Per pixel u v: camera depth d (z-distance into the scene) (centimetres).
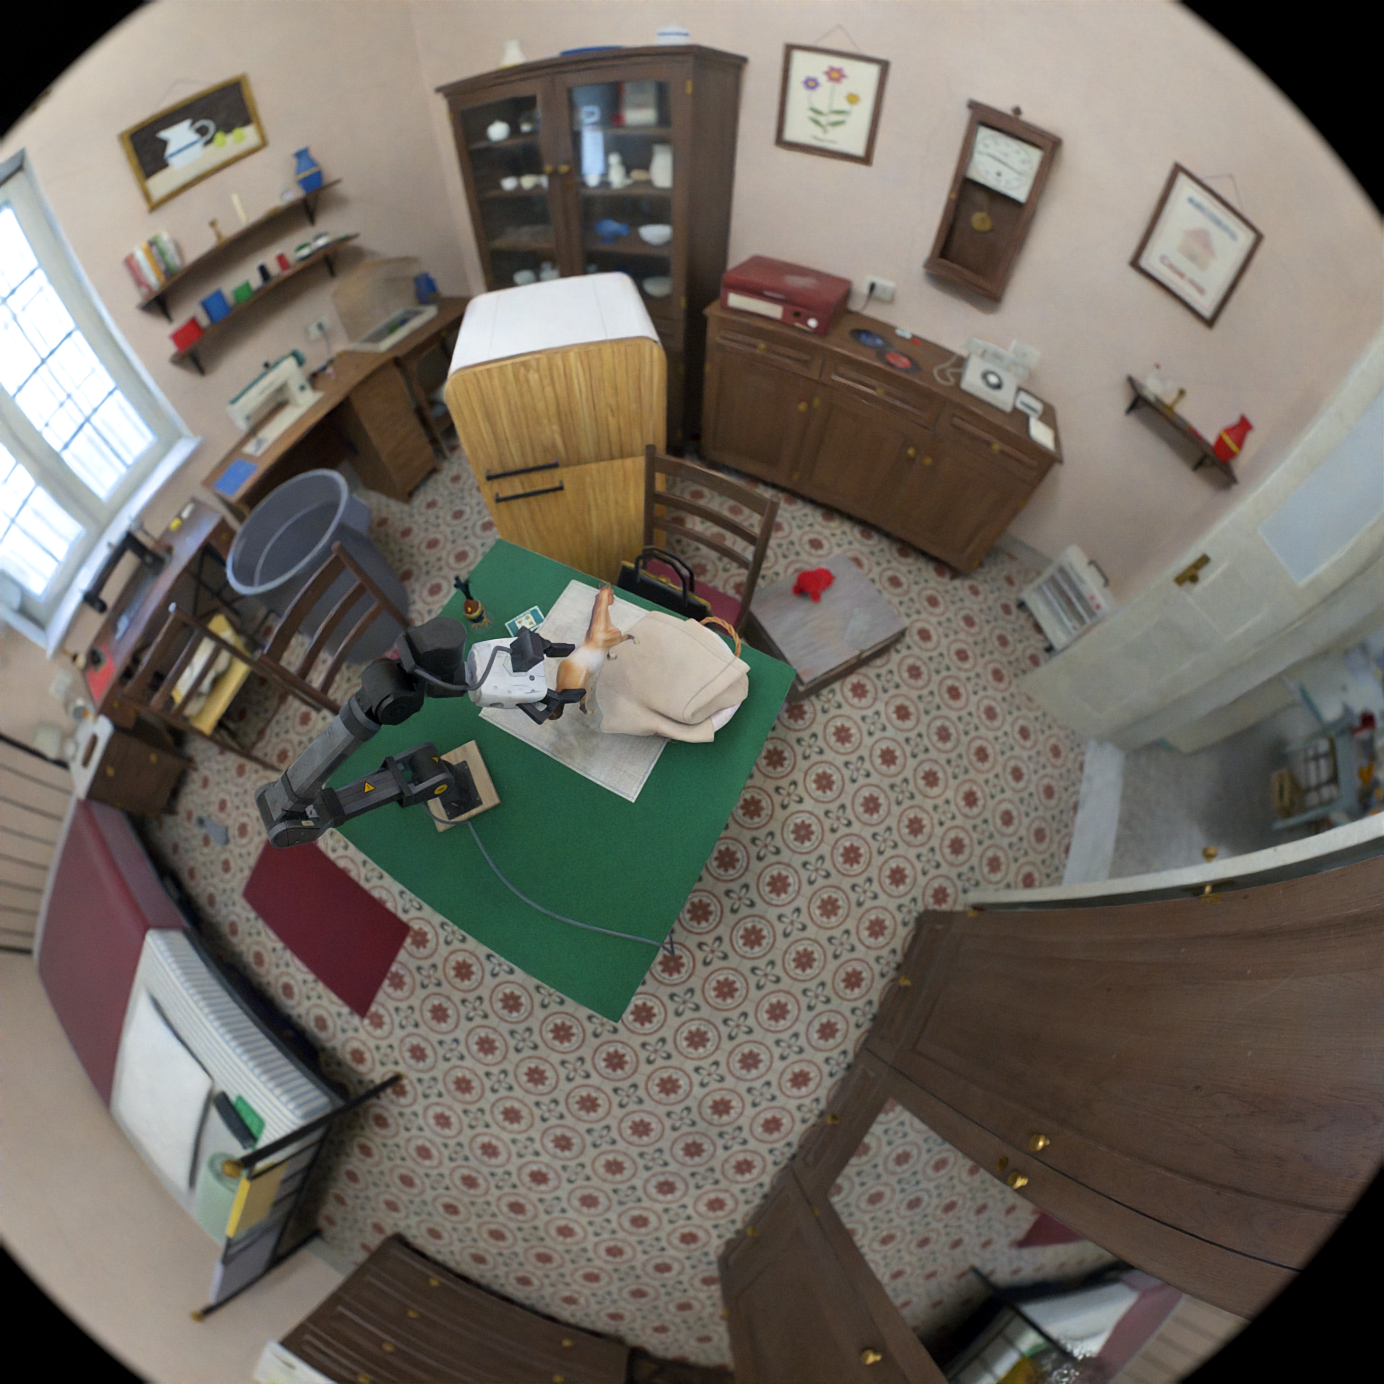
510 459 120.5
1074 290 91.5
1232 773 160.7
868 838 160.4
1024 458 129.9
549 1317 79.0
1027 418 126.6
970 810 162.9
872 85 62.1
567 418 112.2
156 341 82.8
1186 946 40.3
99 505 101.5
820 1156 98.4
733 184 121.3
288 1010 129.7
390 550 209.9
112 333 67.2
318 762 54.4
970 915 111.9
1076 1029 53.9
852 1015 136.4
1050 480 164.1
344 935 143.8
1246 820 148.5
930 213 99.3
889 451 161.9
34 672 82.5
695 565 203.5
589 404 109.5
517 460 121.4
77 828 99.0
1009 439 127.6
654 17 55.1
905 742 173.7
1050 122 42.3
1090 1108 38.7
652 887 86.0
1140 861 148.8
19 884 73.8
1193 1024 30.4
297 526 154.5
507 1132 119.1
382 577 167.5
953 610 196.8
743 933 149.0
